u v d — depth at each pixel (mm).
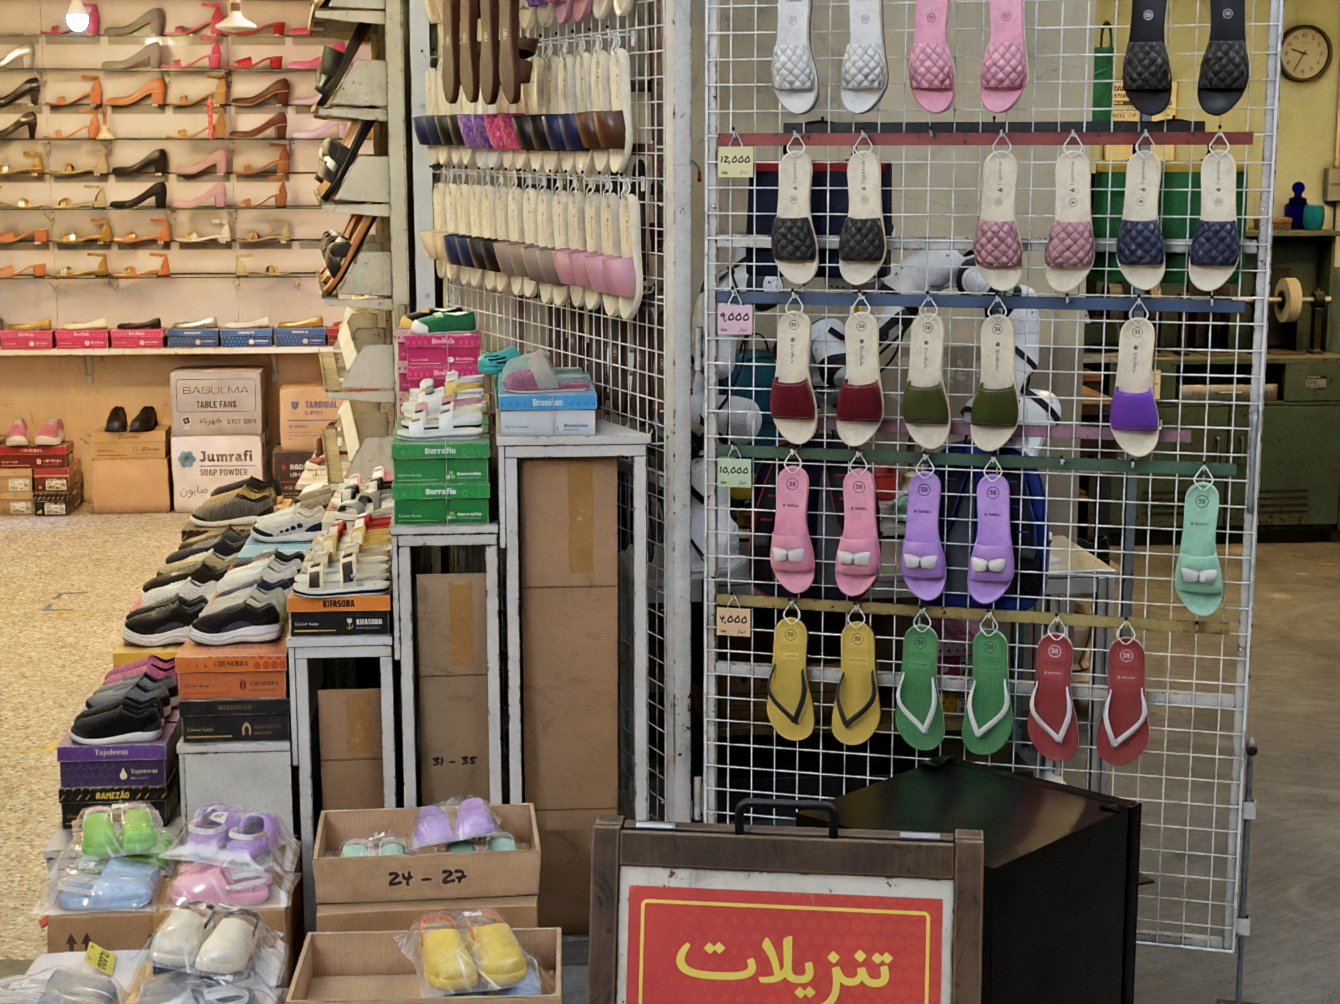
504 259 4831
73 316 9753
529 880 3911
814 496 4194
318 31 6522
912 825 3677
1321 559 8519
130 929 3803
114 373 9838
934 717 4128
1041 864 3571
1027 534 4053
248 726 4254
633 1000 2646
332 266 5621
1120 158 8950
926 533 4065
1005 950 3518
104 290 9743
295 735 4252
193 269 9759
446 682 4314
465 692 4326
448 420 4210
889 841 2612
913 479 4048
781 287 4788
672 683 4296
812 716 4194
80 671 6759
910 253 5618
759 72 5498
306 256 9791
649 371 4439
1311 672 6719
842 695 4170
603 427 4311
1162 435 3953
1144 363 3894
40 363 9801
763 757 4955
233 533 6734
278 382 9909
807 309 5623
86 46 9539
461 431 4219
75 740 4333
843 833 2650
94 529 9222
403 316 5158
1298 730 6062
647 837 2649
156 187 9525
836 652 5648
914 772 3984
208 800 4255
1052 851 3593
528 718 4372
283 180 9588
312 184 9734
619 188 4491
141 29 9545
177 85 9603
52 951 3797
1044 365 5705
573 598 4307
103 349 9548
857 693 4162
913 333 3996
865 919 2614
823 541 4163
